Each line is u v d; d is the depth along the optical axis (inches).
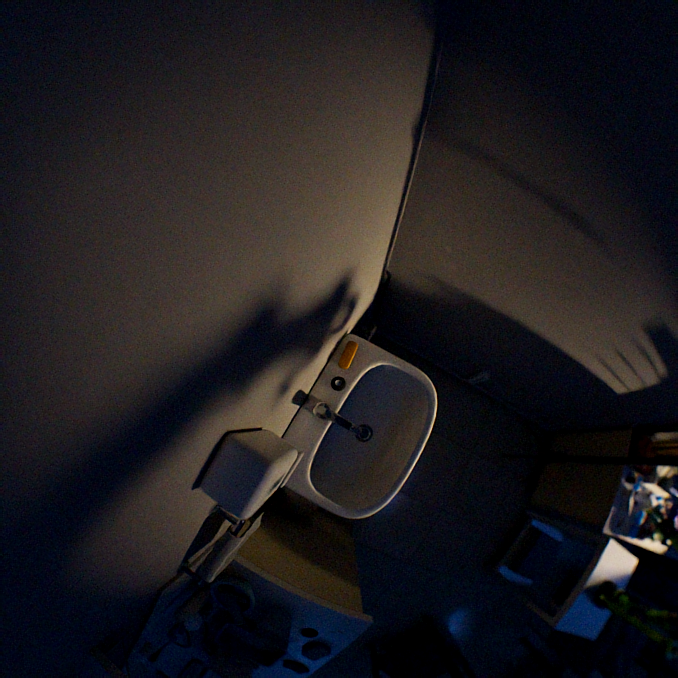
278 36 2.39
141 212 3.35
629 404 23.16
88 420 3.96
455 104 11.99
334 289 18.11
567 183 11.57
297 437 28.77
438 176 19.97
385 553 49.41
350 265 18.63
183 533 12.58
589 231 13.29
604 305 17.53
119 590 5.89
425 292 39.29
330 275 15.62
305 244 10.33
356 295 27.08
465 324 40.32
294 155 6.18
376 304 52.53
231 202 5.35
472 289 31.95
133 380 5.14
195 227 4.83
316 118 5.71
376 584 46.32
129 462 5.87
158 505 8.40
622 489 20.87
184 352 6.72
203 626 17.59
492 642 31.78
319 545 36.38
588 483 30.86
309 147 6.48
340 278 18.03
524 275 23.83
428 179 20.95
